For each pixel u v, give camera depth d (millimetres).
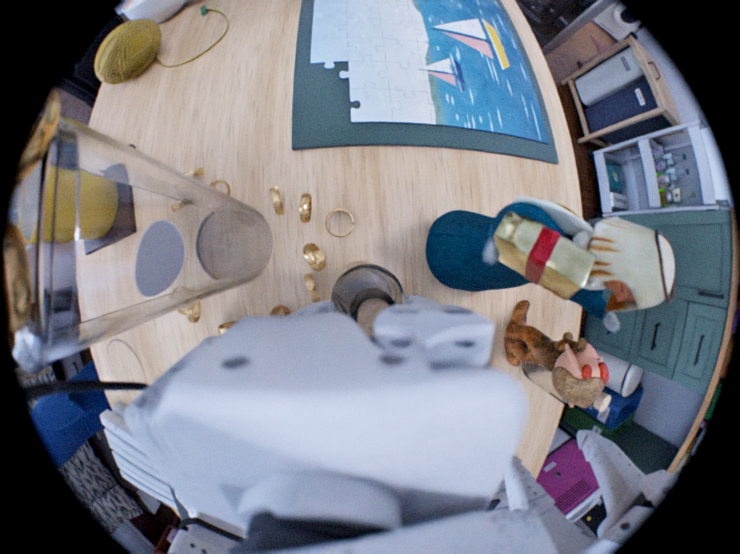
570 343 131
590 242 67
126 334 172
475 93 181
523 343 189
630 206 959
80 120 639
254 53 162
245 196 177
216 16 146
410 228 194
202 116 164
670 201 544
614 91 651
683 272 456
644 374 864
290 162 179
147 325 175
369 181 187
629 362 723
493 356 214
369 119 175
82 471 413
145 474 146
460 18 170
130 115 149
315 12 156
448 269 174
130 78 131
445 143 185
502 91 183
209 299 181
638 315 699
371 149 184
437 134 184
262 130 173
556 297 217
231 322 183
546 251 62
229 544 85
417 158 189
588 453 77
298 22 162
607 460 61
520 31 185
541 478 602
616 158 896
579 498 423
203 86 159
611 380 875
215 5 142
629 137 770
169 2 103
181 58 149
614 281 60
